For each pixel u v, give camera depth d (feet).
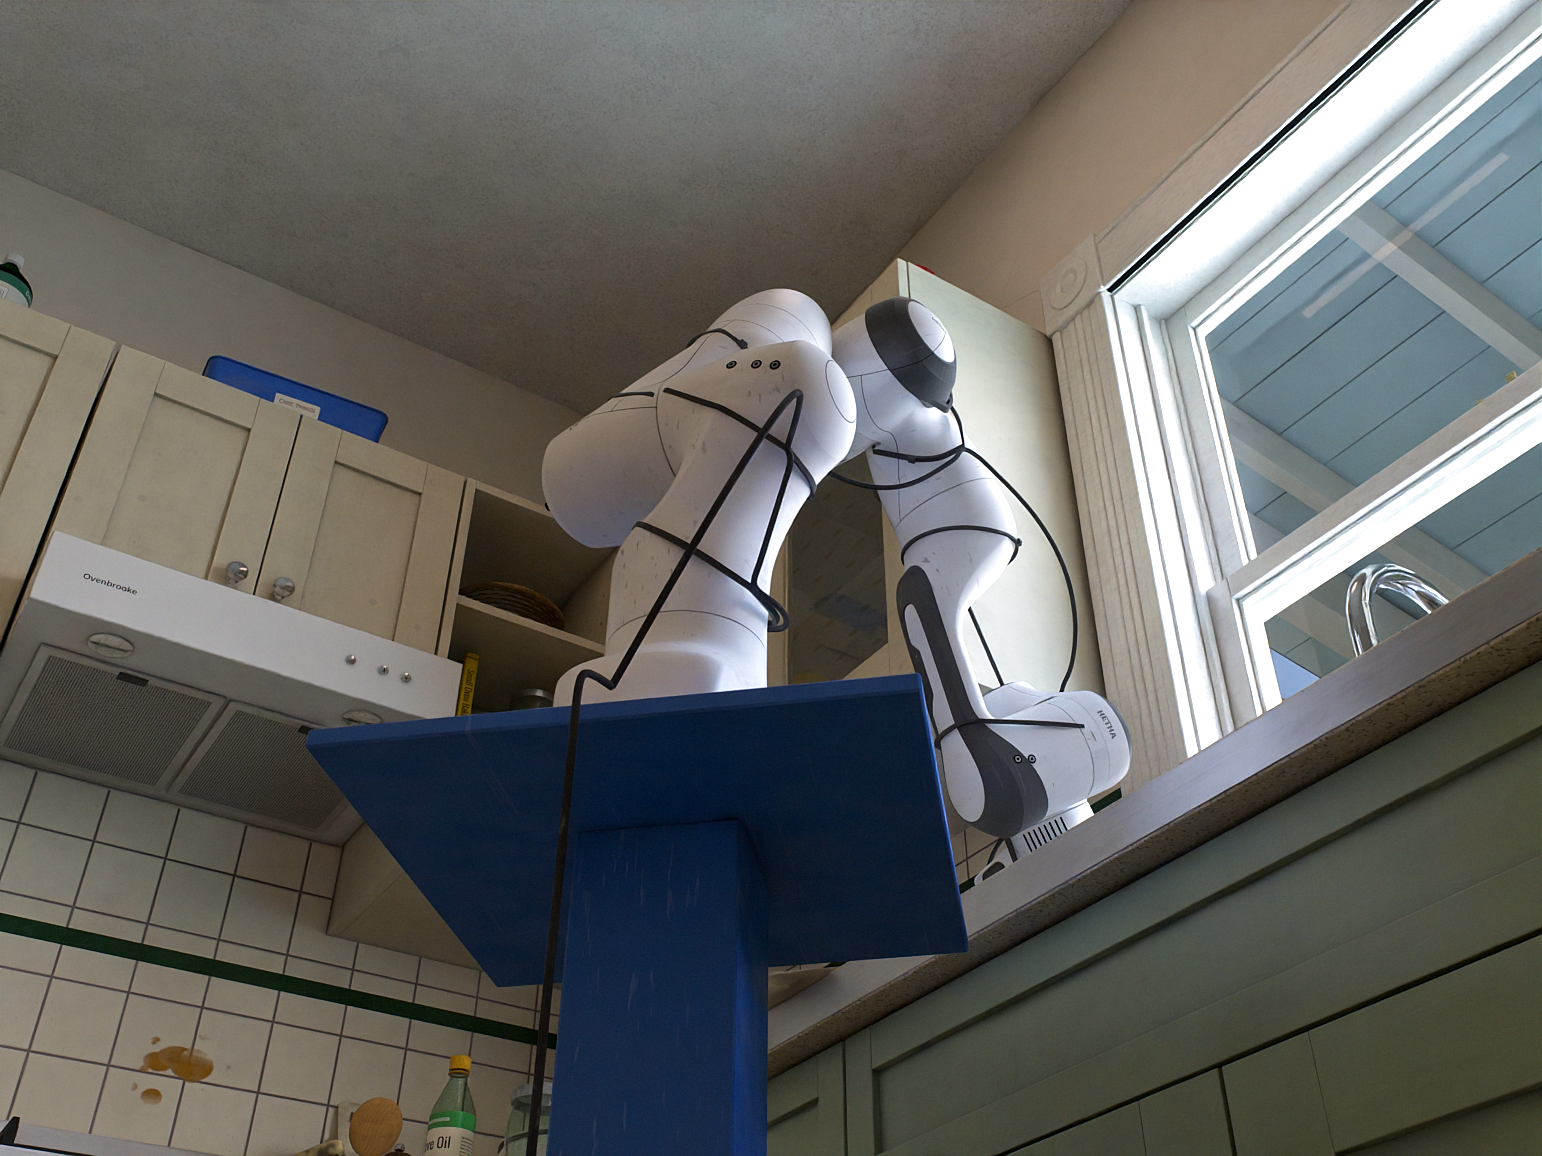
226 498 8.059
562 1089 2.710
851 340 4.632
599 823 3.003
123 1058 7.290
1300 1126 2.915
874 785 2.904
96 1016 7.319
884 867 3.169
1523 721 2.818
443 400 10.697
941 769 6.917
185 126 9.386
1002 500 4.830
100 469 7.696
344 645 7.430
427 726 2.753
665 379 3.976
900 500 4.821
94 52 8.974
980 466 4.845
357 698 7.324
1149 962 3.427
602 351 10.929
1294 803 3.204
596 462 3.746
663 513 3.483
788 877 3.198
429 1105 8.010
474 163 9.636
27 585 7.167
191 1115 7.329
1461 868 2.849
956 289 7.935
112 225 9.859
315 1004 7.947
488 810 2.955
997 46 9.040
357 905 7.900
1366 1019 2.877
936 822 3.022
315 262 10.245
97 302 9.483
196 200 9.827
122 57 9.003
